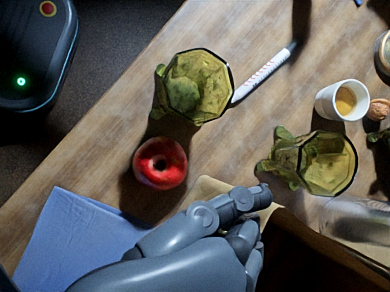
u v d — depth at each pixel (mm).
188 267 199
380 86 655
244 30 590
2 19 1107
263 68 586
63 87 1391
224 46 582
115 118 543
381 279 383
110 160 543
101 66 1423
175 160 498
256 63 596
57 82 1212
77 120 1406
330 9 627
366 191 654
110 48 1430
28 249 505
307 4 616
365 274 447
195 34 570
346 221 560
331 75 631
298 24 613
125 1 1439
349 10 636
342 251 361
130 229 550
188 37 568
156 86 557
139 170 496
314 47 621
